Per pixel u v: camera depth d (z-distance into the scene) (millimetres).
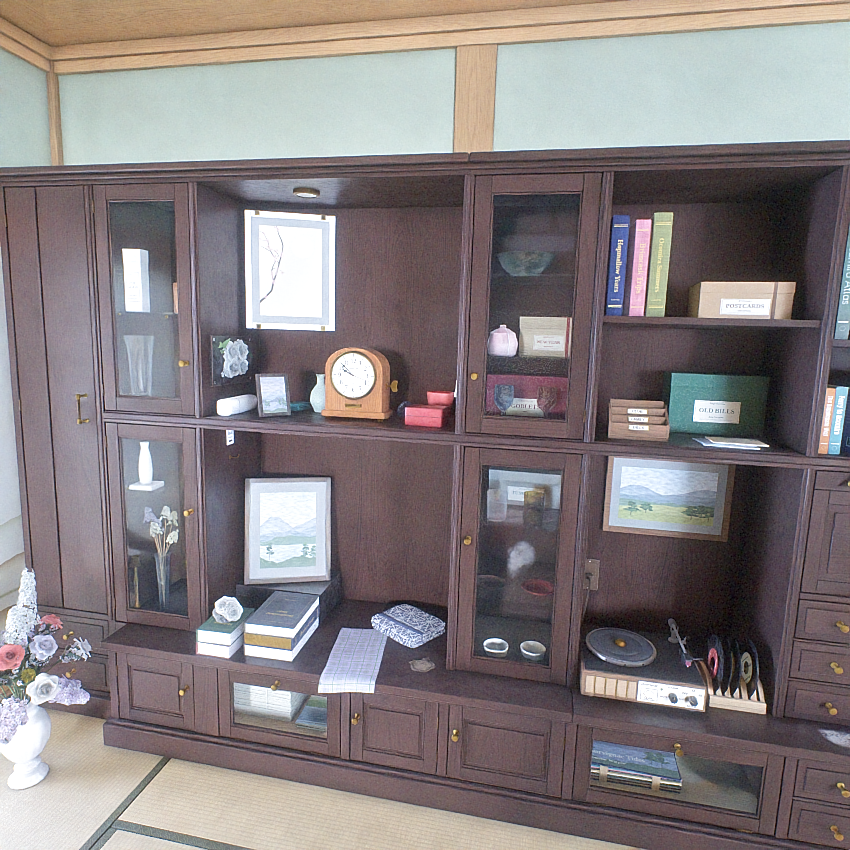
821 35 1862
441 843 1753
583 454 1763
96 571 2193
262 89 2252
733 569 2125
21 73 2284
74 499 2167
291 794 1922
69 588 2230
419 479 2321
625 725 1715
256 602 2276
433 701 1840
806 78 1886
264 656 1990
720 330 2021
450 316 2204
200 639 1991
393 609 2294
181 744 2047
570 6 1964
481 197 1720
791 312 1695
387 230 2206
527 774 1831
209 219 1976
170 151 2364
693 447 1701
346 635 2152
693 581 2160
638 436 1799
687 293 2026
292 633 1957
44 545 2225
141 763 2038
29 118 2331
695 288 1831
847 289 1594
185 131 2339
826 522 1658
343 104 2197
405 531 2364
